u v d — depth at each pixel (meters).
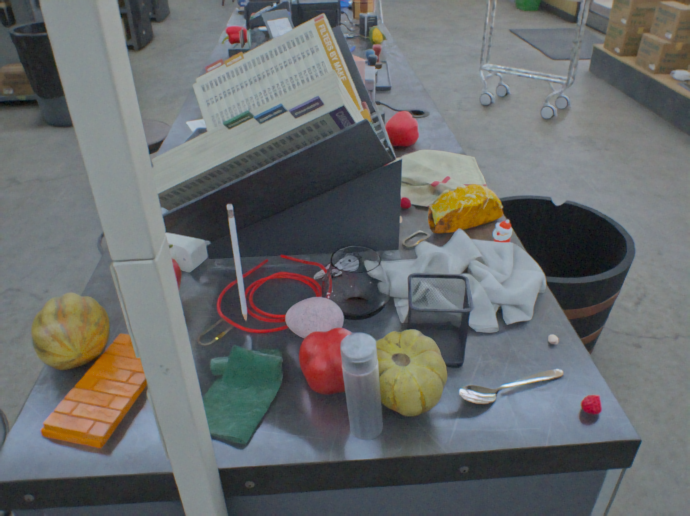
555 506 0.699
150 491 0.620
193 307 0.845
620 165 3.642
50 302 0.711
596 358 2.163
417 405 0.624
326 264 0.937
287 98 0.754
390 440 0.638
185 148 0.781
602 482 0.679
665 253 2.770
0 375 2.122
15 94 4.737
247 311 0.831
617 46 5.014
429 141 1.381
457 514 0.693
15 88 4.710
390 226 0.940
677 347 2.207
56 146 4.031
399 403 0.625
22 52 4.049
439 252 0.847
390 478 0.637
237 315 0.828
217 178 0.738
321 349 0.664
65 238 2.958
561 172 3.562
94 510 0.638
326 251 0.958
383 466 0.624
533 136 4.075
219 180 0.746
